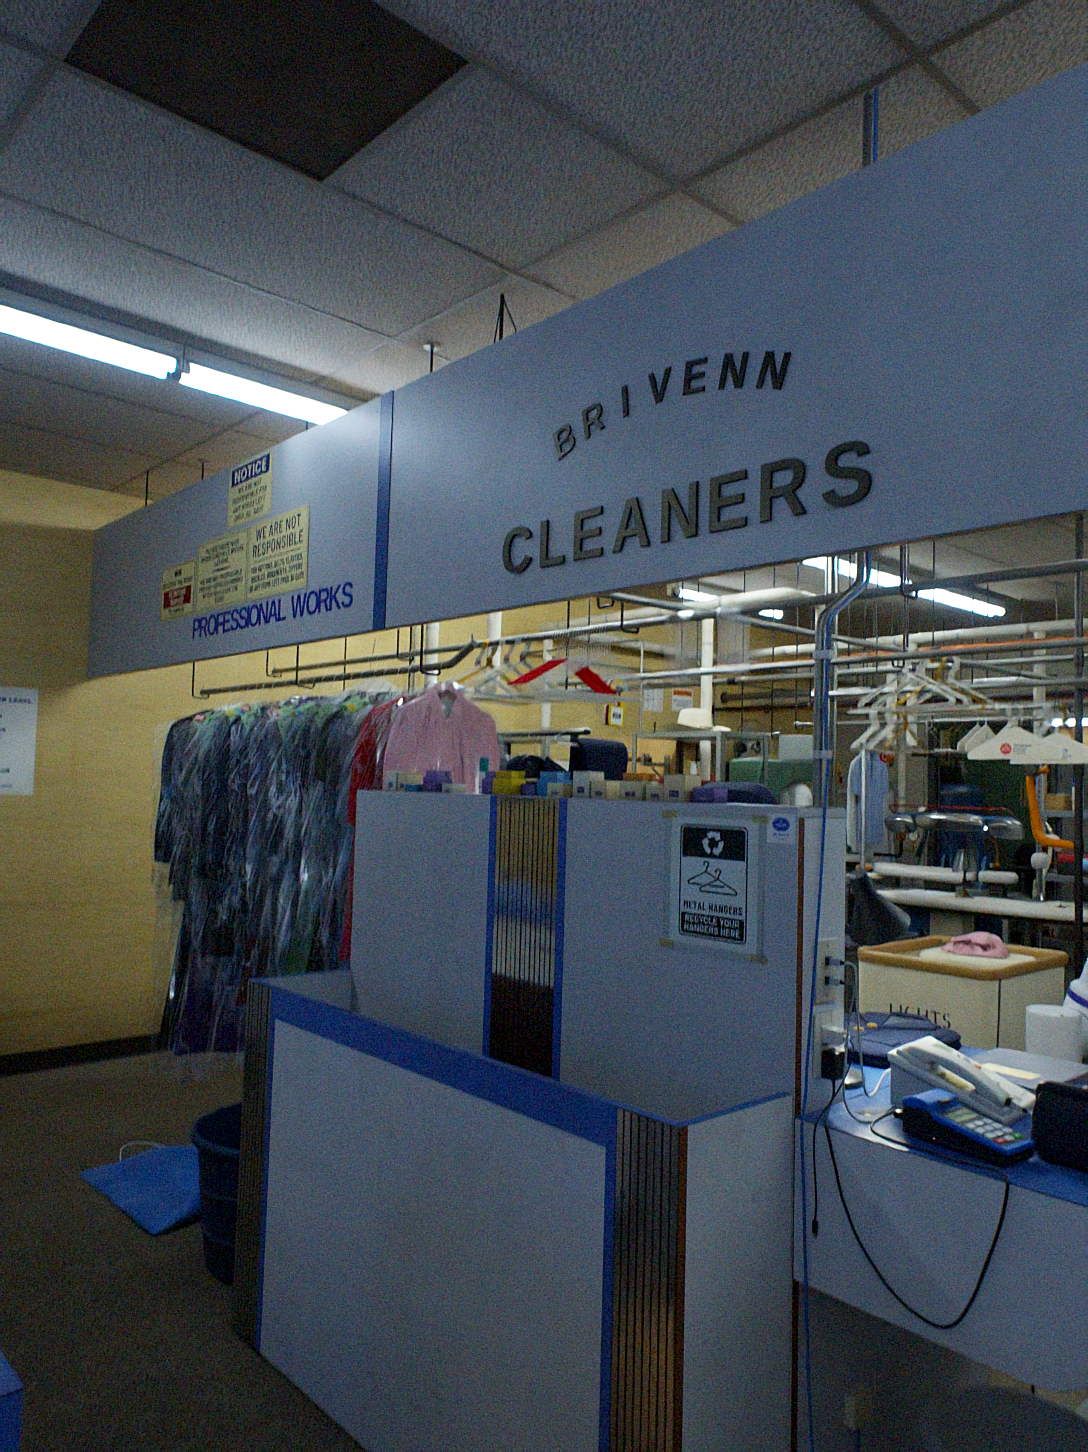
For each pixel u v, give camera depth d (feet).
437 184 8.209
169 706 17.979
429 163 7.937
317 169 8.242
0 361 12.025
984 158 6.085
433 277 9.709
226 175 8.176
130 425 14.066
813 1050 6.230
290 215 8.717
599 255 9.225
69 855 16.832
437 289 9.941
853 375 6.647
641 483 7.981
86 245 9.329
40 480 16.662
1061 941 22.341
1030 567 7.837
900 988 14.516
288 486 12.248
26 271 9.848
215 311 10.547
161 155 7.945
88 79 7.107
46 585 16.686
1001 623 27.906
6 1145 13.165
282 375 12.125
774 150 7.661
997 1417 6.785
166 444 14.832
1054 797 22.728
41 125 7.635
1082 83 5.697
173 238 9.154
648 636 26.270
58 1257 10.172
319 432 11.769
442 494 9.924
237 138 7.710
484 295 10.037
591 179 8.083
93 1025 17.029
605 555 8.228
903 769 27.123
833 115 7.255
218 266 9.628
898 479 6.368
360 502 11.026
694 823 6.767
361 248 9.218
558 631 11.719
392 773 9.828
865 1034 7.628
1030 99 5.905
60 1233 10.698
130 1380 8.150
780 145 7.601
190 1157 12.339
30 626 16.513
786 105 7.161
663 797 7.224
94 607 16.982
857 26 6.419
